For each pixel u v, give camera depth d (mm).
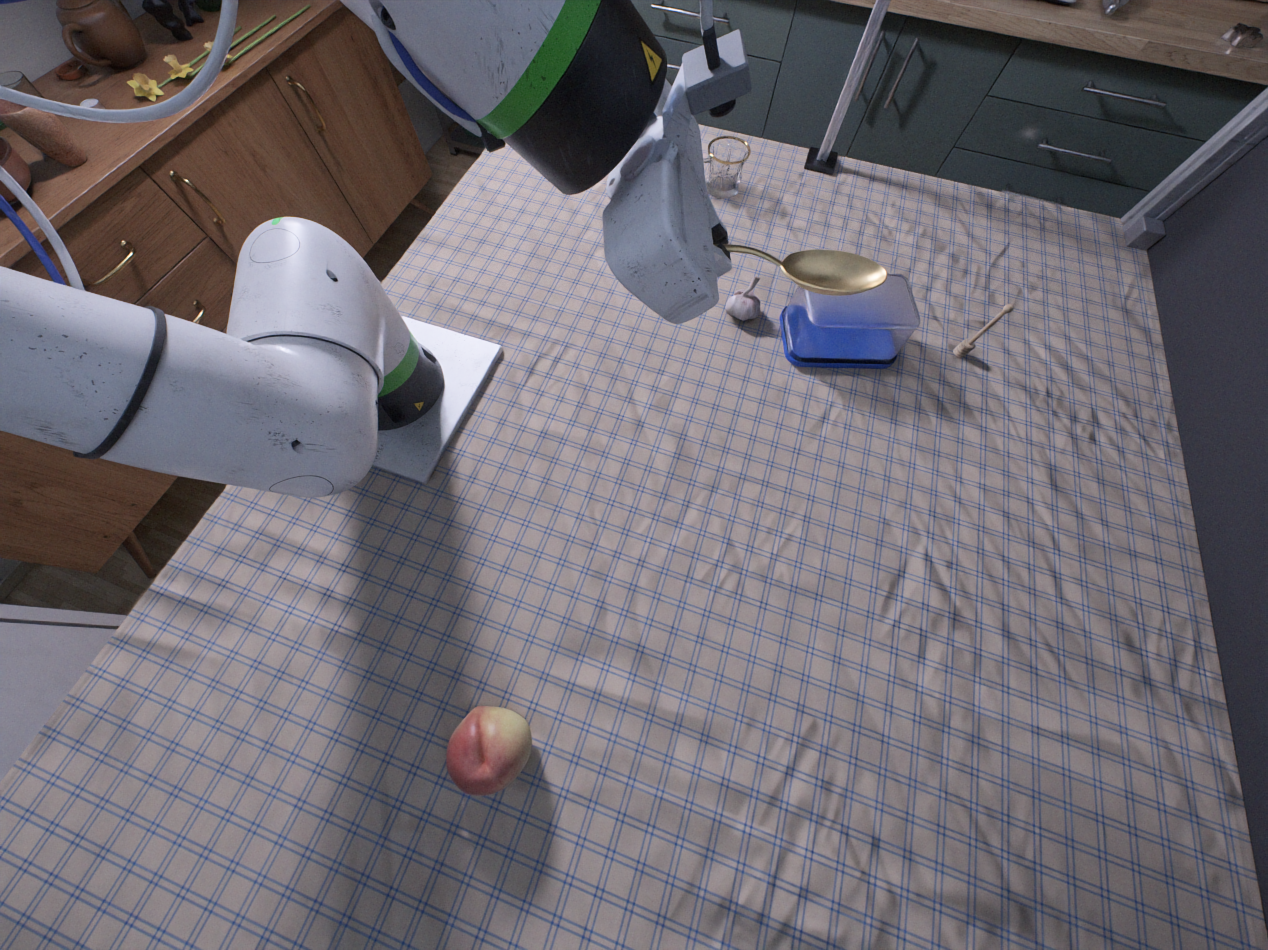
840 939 448
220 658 540
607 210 304
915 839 481
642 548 603
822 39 1324
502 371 714
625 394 701
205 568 582
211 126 1147
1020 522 627
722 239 385
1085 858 477
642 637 558
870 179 920
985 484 650
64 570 1420
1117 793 501
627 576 588
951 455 668
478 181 896
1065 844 482
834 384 715
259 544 596
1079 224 876
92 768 494
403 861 466
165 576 577
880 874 469
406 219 2085
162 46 1199
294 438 384
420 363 635
